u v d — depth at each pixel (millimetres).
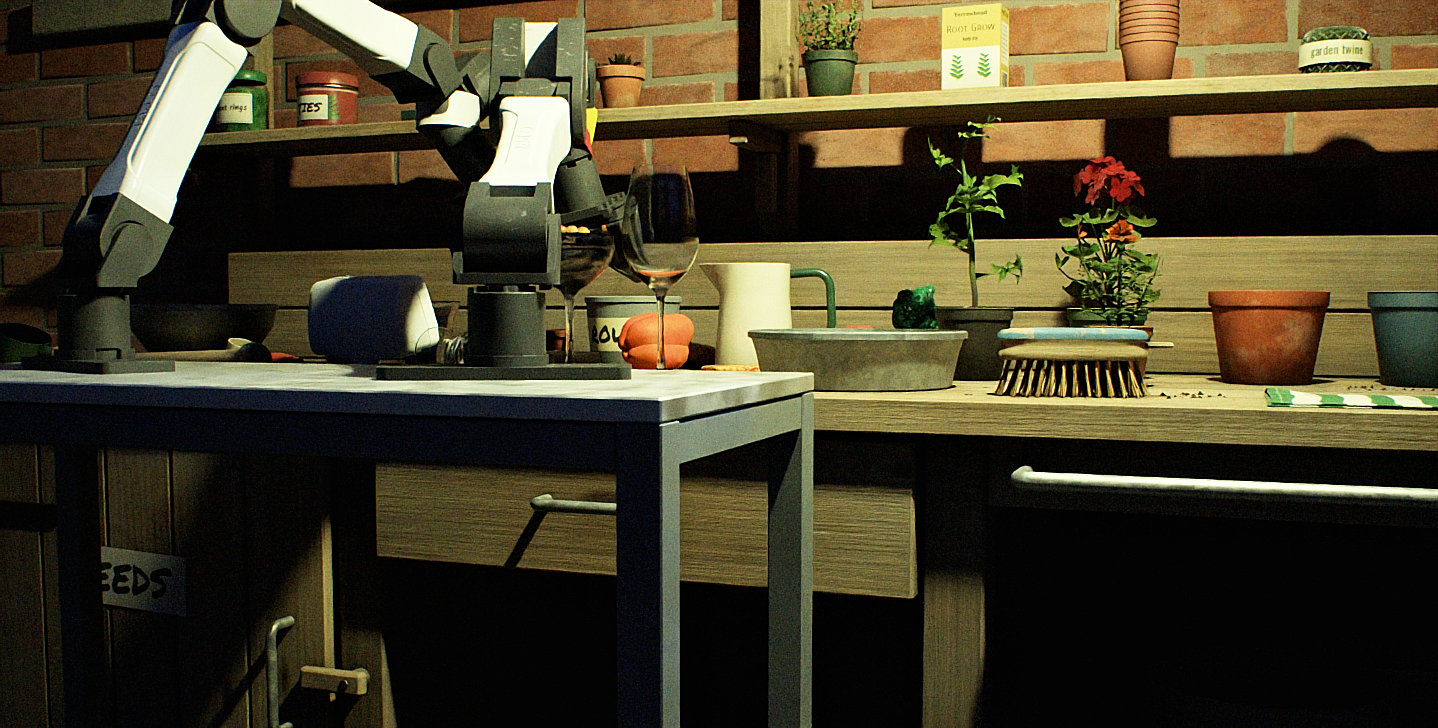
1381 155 1676
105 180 1242
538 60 1345
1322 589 1732
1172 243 1680
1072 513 1841
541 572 1889
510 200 1085
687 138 2005
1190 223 1764
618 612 876
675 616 888
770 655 1184
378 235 2207
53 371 1196
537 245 1074
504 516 1419
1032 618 1767
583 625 2003
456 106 1551
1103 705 1518
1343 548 1719
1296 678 1496
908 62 1883
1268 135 1722
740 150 1976
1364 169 1683
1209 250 1665
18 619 1682
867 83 1905
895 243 1805
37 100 2455
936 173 1879
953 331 1355
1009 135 1837
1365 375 1611
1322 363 1627
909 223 1895
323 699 1519
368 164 2205
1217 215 1748
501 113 1260
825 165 1932
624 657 877
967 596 1269
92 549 1458
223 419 973
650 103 2021
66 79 2429
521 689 1843
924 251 1792
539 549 1407
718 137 1987
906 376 1329
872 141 1906
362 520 1505
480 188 1103
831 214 1935
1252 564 1760
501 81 1307
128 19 2307
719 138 1987
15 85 2475
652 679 871
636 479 865
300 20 1398
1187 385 1456
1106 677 1609
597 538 1382
